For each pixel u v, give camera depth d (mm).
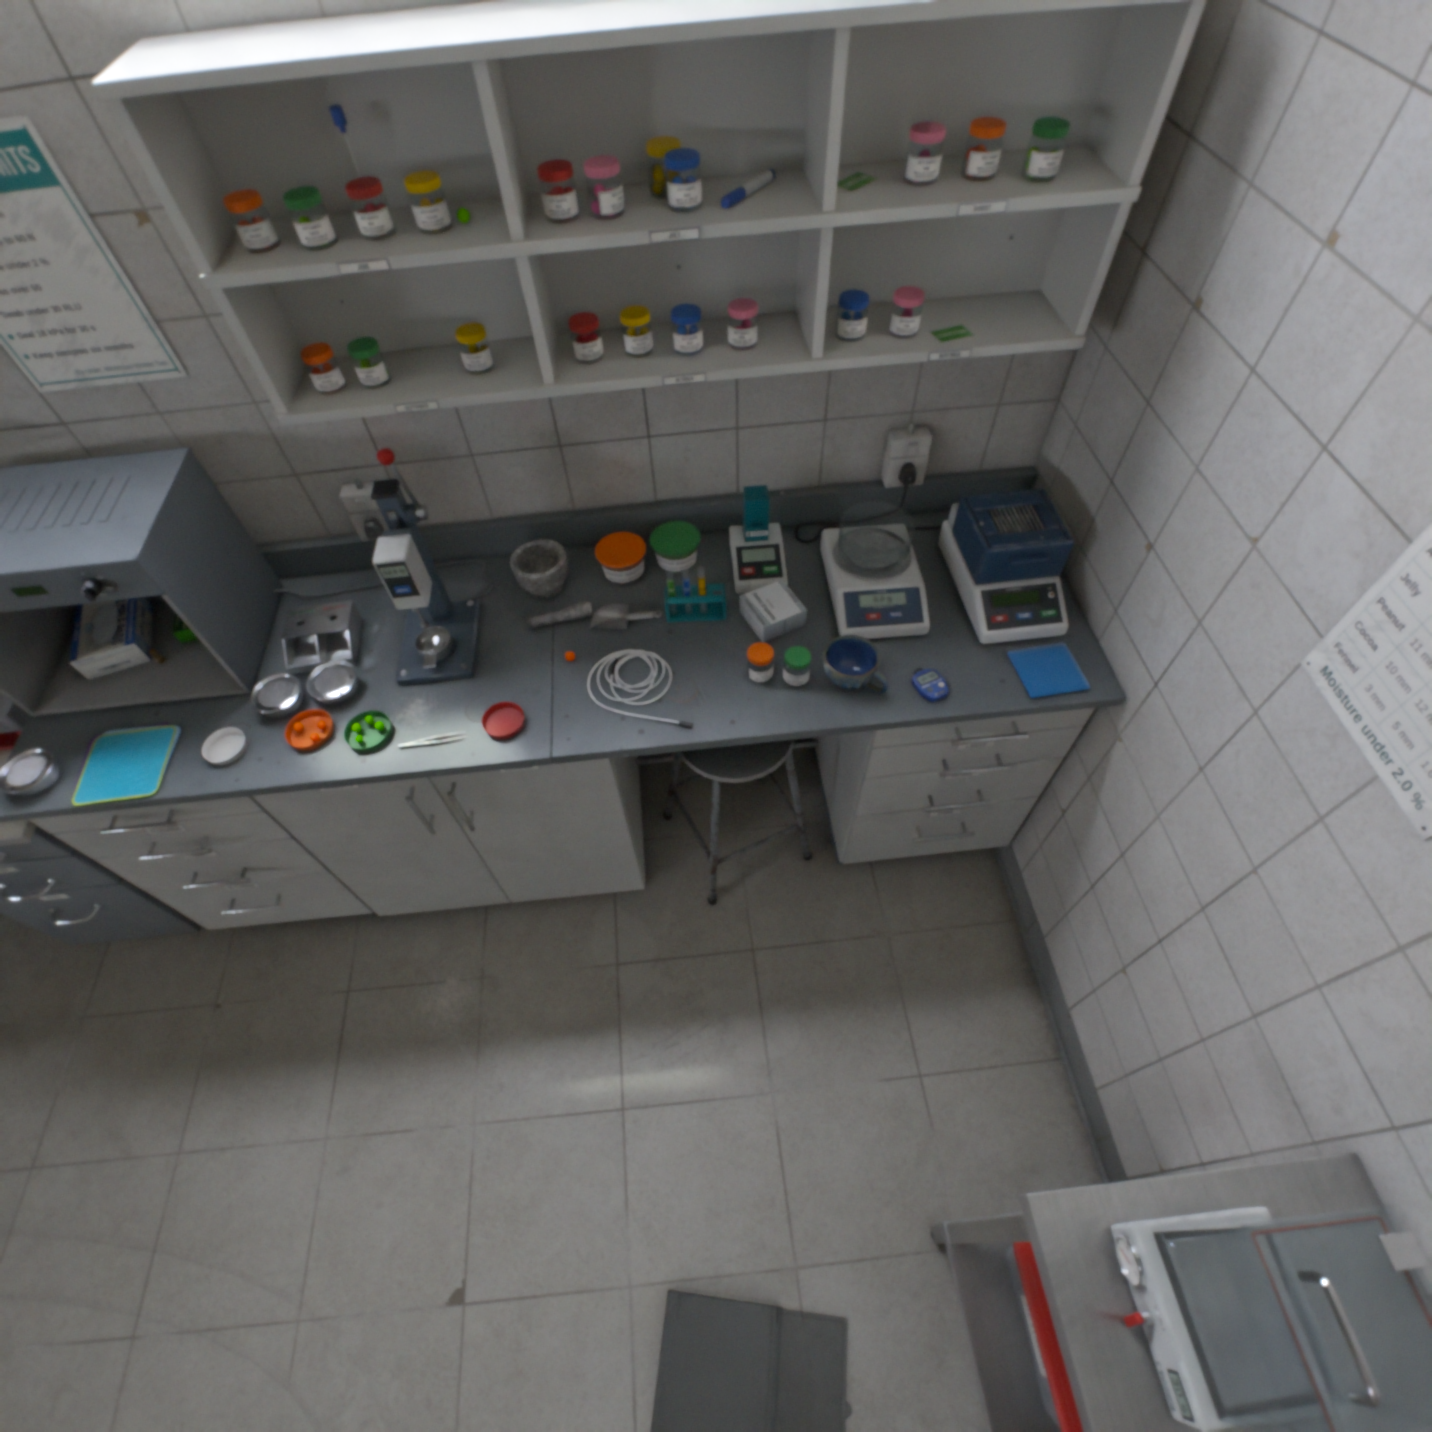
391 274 1360
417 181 1147
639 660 1684
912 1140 1935
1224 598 1259
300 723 1606
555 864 2055
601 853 2026
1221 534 1249
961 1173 1888
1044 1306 1411
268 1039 2149
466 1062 2092
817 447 1761
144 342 1416
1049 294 1458
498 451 1692
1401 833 980
